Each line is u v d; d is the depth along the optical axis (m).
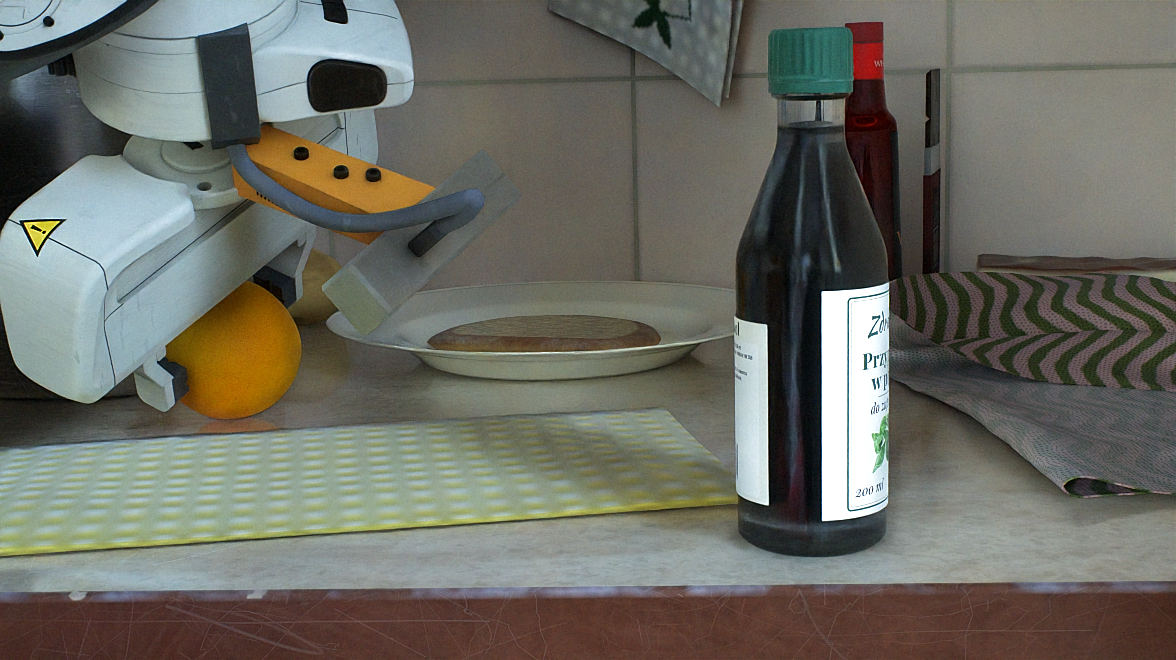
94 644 0.513
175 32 0.590
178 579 0.523
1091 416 0.709
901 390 0.784
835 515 0.522
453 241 0.625
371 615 0.507
